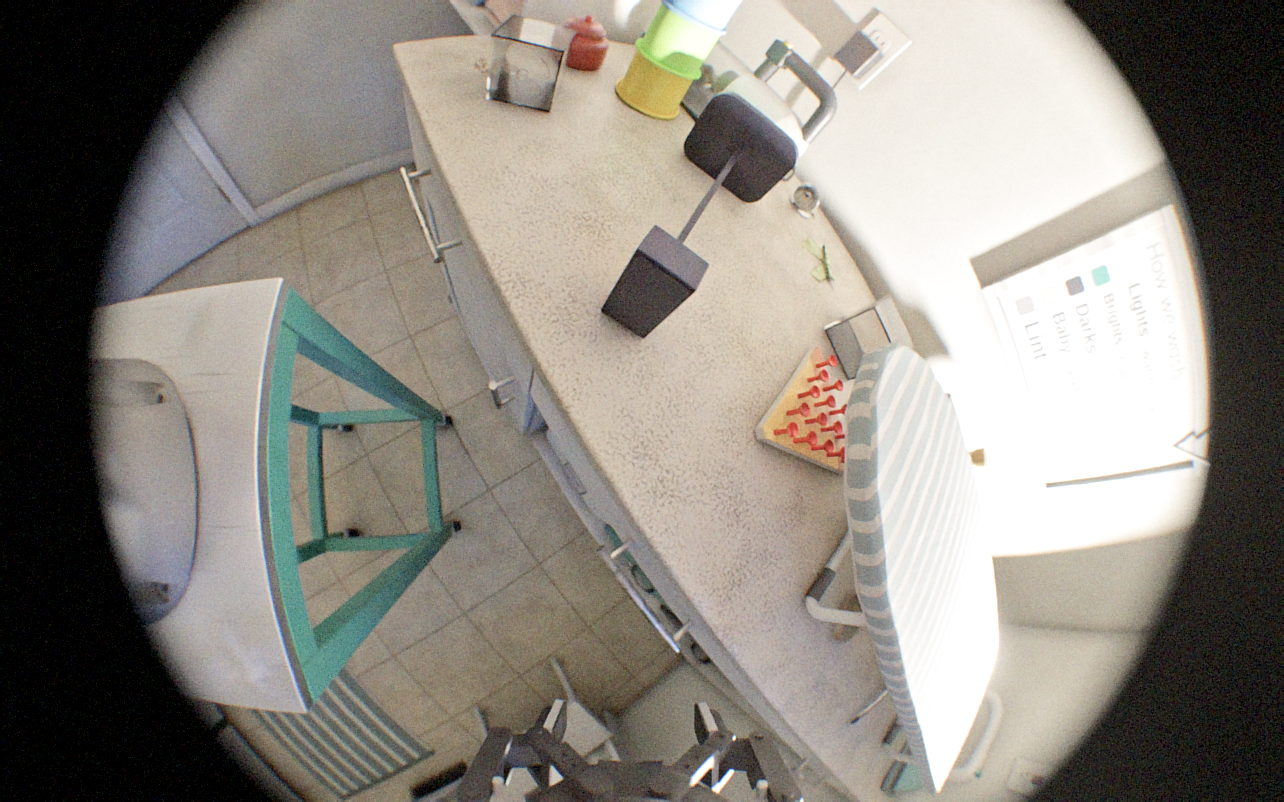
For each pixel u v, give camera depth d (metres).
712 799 0.065
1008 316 0.313
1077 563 0.269
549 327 0.224
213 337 0.130
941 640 0.185
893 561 0.165
